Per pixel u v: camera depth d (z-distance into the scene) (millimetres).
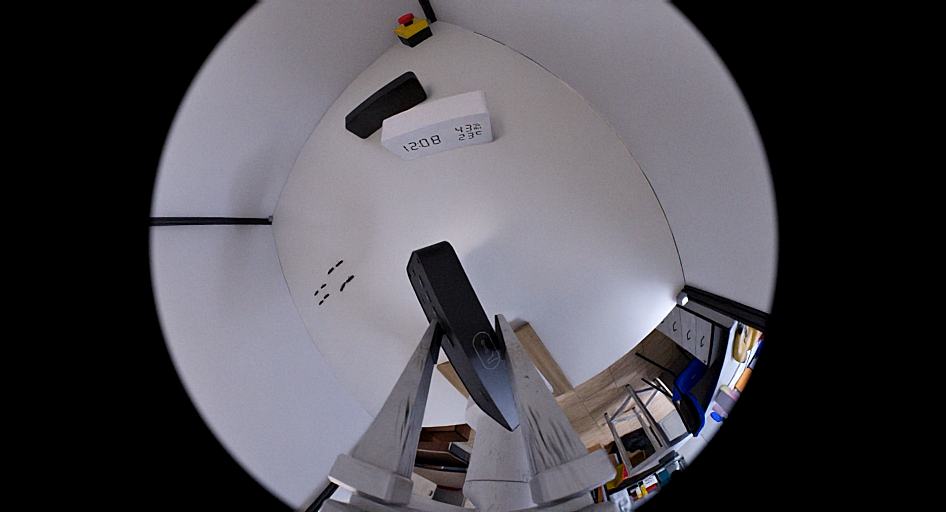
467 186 234
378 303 283
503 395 81
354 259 291
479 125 178
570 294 208
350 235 291
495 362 90
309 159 331
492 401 81
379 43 229
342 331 322
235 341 138
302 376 267
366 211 278
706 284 90
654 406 606
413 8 167
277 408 135
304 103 241
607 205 188
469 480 63
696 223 96
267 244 380
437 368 252
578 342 205
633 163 169
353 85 288
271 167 295
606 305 193
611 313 191
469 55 216
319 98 264
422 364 72
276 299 333
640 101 95
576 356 206
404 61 249
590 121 182
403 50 249
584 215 198
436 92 236
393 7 144
